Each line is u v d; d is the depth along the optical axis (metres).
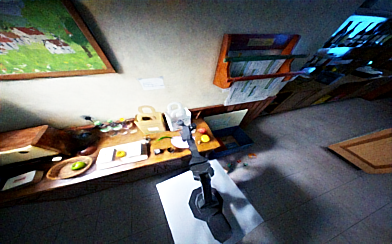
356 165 1.536
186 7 0.478
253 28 0.626
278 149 1.801
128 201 1.235
